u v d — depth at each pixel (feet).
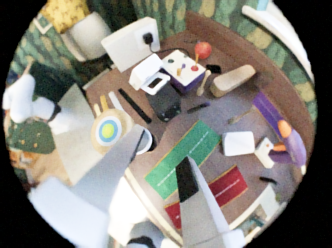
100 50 1.829
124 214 1.156
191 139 0.937
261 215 0.519
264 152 0.718
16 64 1.208
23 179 2.302
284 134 0.446
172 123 1.025
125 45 1.069
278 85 0.790
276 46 0.628
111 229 1.050
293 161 0.376
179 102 0.923
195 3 1.104
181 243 0.583
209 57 1.268
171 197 0.790
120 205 1.213
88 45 1.622
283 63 0.658
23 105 0.804
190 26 1.415
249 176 0.739
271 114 0.887
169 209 0.739
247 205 0.630
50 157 3.611
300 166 0.301
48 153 3.384
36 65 1.977
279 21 0.519
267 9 0.552
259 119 0.908
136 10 2.469
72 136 1.698
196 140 0.929
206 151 0.882
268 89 0.951
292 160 0.389
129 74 1.320
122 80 1.300
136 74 0.788
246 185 0.704
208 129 0.948
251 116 0.934
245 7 0.582
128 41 1.050
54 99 2.442
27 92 0.889
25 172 2.828
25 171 2.874
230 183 0.747
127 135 0.173
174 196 0.790
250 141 0.810
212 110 1.017
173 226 0.678
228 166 0.814
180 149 0.919
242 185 0.715
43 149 3.002
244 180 0.728
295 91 0.591
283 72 0.677
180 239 0.607
